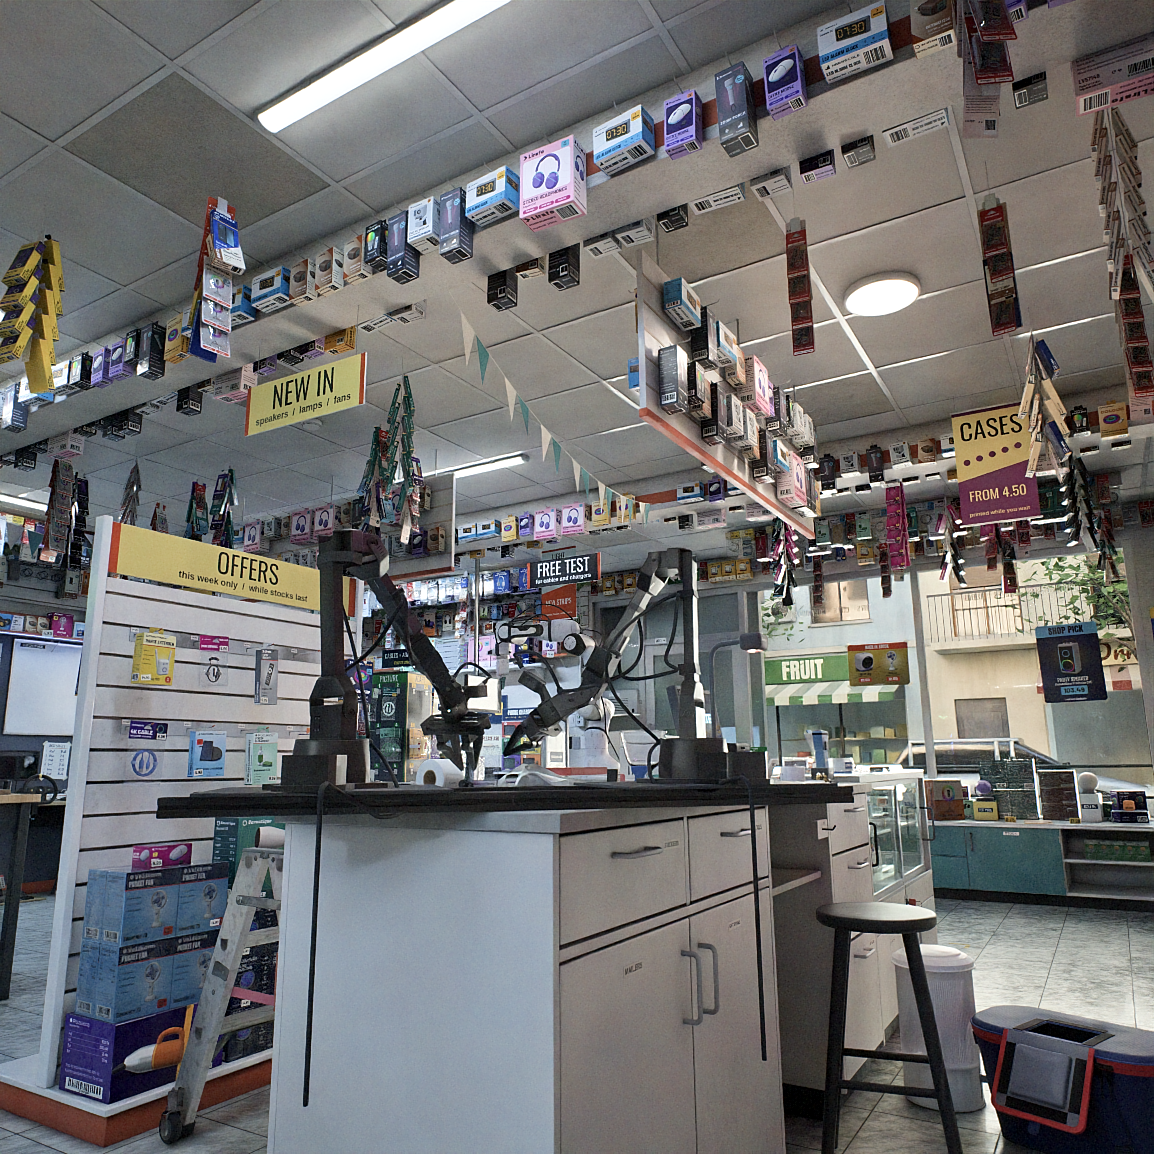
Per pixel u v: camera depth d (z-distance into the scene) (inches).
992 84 64.13
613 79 96.75
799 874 96.99
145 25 89.10
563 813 51.95
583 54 93.28
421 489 206.16
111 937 96.98
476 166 110.58
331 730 57.92
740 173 98.35
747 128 86.73
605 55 93.28
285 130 104.02
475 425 195.08
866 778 121.92
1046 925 207.32
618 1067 55.42
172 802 49.96
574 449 210.62
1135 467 227.64
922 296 142.38
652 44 92.10
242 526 238.43
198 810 50.21
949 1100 77.25
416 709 200.13
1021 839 239.04
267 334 133.94
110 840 106.46
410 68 94.93
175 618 117.37
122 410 161.91
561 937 51.59
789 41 89.79
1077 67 83.15
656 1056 59.82
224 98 98.95
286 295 123.77
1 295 139.65
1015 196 117.48
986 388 178.18
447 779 73.46
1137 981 154.52
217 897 106.50
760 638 103.47
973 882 243.38
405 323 130.12
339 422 192.62
